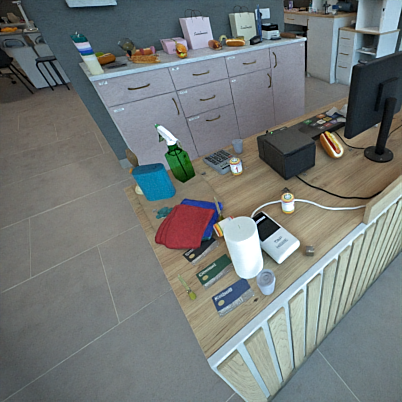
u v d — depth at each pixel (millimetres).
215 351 469
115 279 1364
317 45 3746
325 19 3434
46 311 1234
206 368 1044
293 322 630
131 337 1139
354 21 3460
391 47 3374
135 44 1831
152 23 1840
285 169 828
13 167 2214
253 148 1037
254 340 501
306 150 846
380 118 923
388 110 848
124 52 1810
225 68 1940
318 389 987
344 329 1156
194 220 684
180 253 638
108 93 1510
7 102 3448
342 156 983
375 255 954
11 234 1618
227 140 2283
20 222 1699
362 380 1007
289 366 851
